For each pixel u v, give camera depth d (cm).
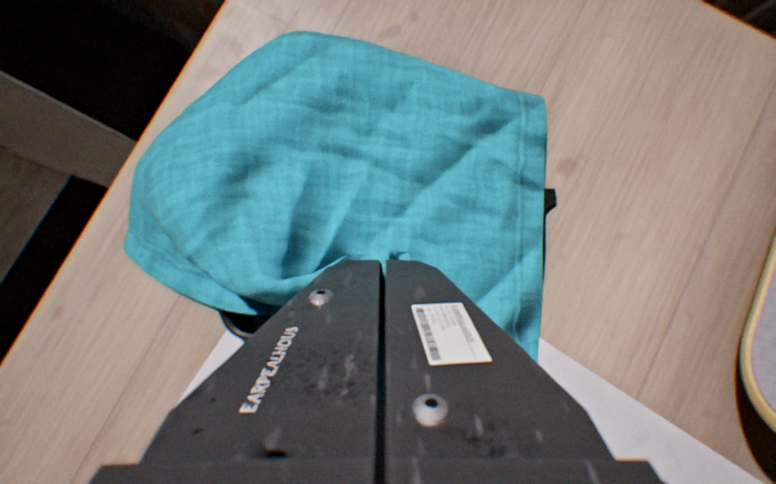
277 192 13.1
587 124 16.8
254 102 13.8
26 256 87.7
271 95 14.0
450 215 14.9
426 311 9.5
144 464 5.1
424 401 6.8
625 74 17.1
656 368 16.0
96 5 93.5
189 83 16.3
